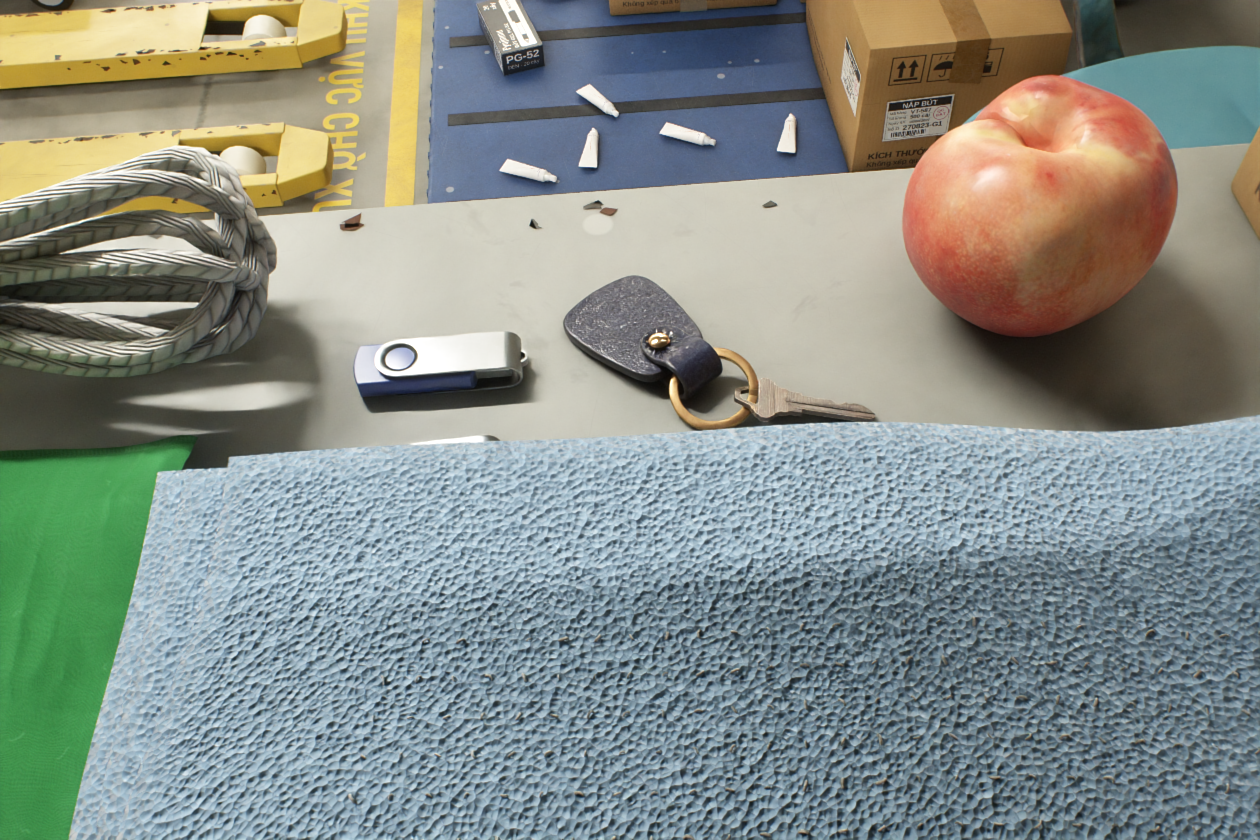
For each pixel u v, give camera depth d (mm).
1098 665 304
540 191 1913
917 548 323
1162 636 307
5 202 395
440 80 2088
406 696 304
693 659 308
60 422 443
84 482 421
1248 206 482
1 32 2311
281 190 2049
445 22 2188
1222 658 302
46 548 404
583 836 281
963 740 293
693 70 2083
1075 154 403
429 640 313
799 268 478
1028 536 325
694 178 1920
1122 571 318
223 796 288
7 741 365
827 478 338
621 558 324
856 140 1850
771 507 333
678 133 1964
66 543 403
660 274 478
